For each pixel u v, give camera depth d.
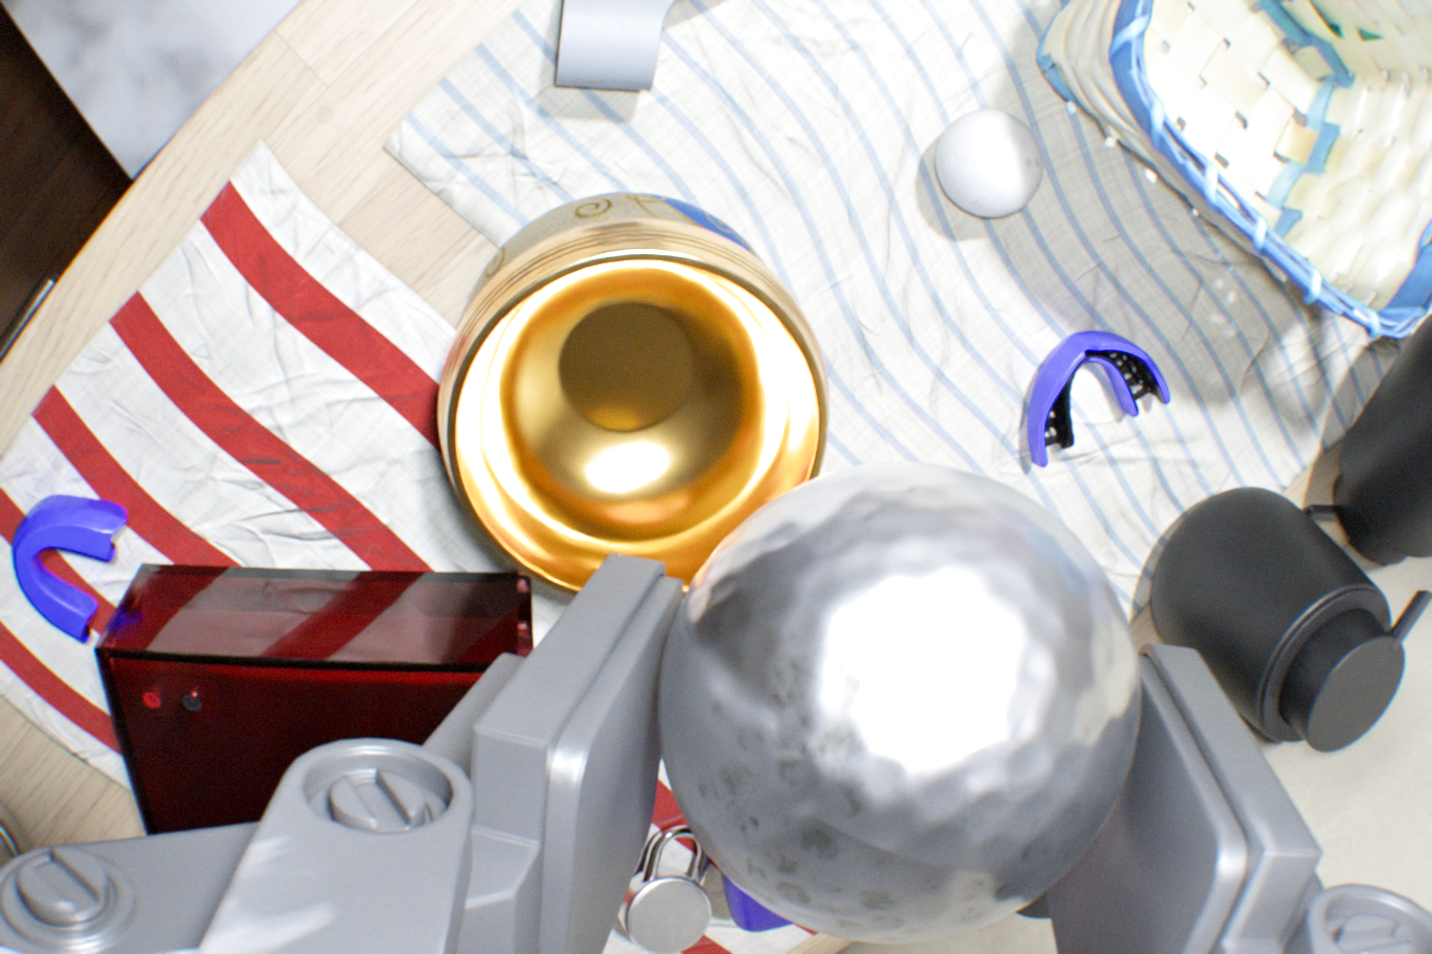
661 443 0.402
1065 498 0.483
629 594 0.090
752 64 0.380
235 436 0.401
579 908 0.071
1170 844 0.071
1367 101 0.386
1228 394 0.478
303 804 0.055
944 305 0.434
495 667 0.090
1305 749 0.475
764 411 0.389
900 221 0.416
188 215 0.362
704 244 0.318
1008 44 0.392
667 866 0.533
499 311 0.307
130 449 0.393
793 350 0.369
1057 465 0.475
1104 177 0.422
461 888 0.054
